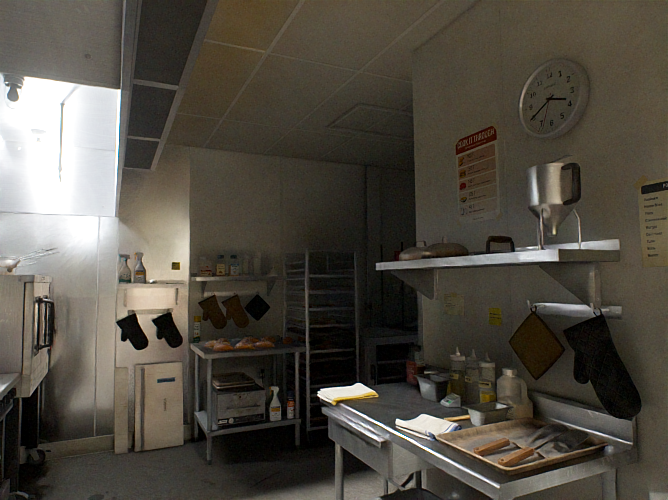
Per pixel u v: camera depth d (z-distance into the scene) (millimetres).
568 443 1476
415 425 1735
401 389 2368
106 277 4177
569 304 1763
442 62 2483
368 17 2368
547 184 1602
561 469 1354
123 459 3885
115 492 3270
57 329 3988
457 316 2337
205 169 4619
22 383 2987
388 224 5485
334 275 4321
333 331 4445
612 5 1631
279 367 4806
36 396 3816
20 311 3010
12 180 3916
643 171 1526
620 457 1467
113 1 1466
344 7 2279
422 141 2631
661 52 1481
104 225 4198
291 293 4621
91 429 4046
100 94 2996
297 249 4977
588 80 1709
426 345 2562
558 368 1803
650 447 1488
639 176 1538
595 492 1654
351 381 4311
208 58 2783
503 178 2076
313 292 4225
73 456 3960
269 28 2461
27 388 2997
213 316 4478
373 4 2257
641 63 1538
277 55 2754
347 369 4489
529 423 1758
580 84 1691
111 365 4146
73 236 4087
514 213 2018
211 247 4593
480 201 2205
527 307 1944
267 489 3299
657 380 1474
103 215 4194
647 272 1509
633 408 1469
